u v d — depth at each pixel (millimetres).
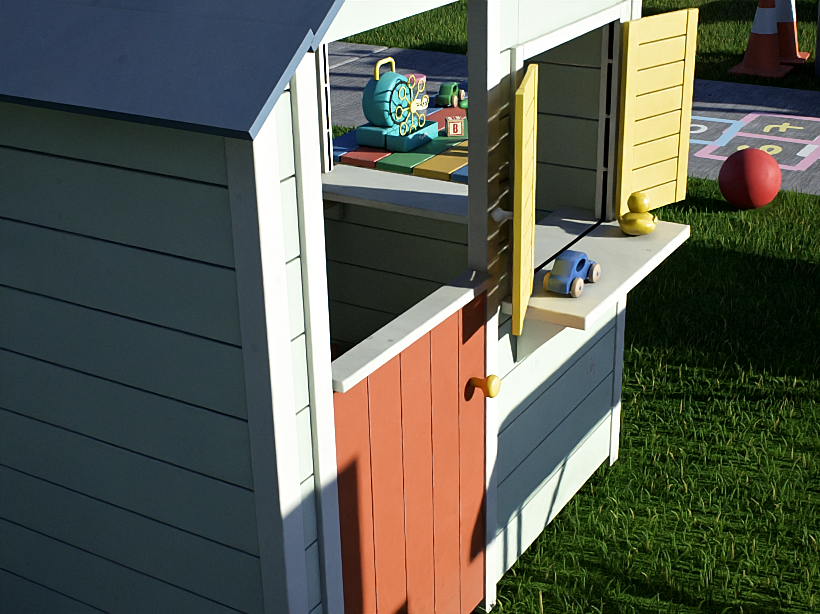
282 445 1577
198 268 1532
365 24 1557
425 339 1853
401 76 3198
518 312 1911
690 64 2392
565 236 2347
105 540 1837
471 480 2094
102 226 1596
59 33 1471
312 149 1499
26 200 1656
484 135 1896
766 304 3504
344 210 2889
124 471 1754
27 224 1675
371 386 1740
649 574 2313
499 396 2142
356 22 1539
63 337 1719
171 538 1753
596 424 2601
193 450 1660
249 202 1443
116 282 1620
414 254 2828
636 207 2330
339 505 1727
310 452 1646
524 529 2362
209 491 1672
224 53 1349
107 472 1776
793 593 2293
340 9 1504
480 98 1877
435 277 2820
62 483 1843
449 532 2058
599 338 2517
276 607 1679
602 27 2287
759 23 6001
